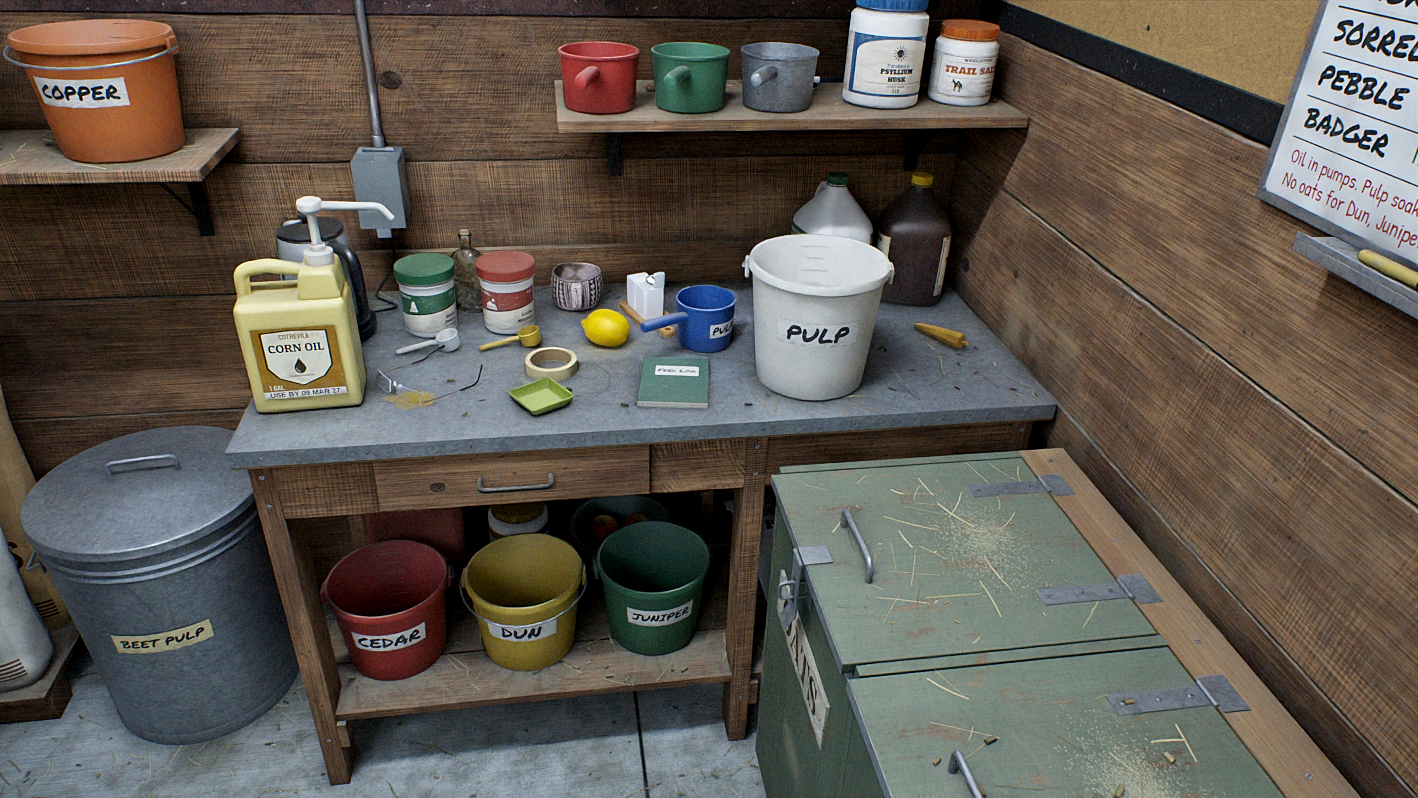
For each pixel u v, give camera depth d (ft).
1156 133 4.686
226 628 6.447
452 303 6.165
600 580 7.421
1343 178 3.532
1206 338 4.408
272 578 6.764
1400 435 3.421
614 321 6.004
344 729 6.264
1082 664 4.159
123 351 6.780
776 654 5.728
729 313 6.025
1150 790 3.615
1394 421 3.442
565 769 6.694
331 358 5.208
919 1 5.612
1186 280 4.524
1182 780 3.658
